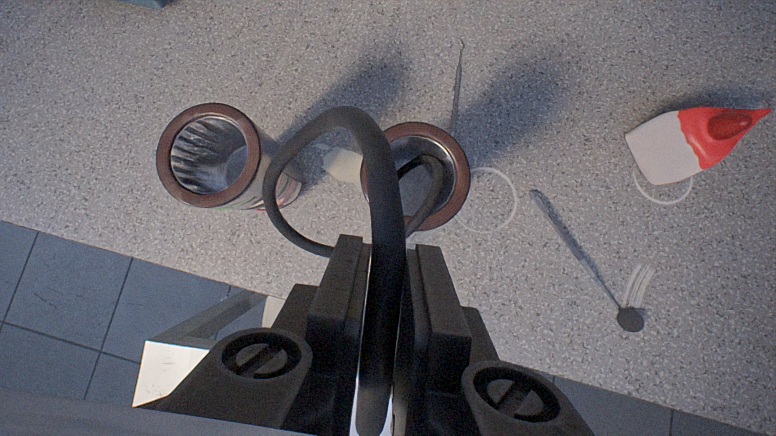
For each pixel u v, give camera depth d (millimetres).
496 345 446
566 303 452
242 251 476
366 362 87
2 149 511
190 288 1337
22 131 515
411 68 512
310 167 492
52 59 533
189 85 519
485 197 477
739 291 447
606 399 1229
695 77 496
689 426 1207
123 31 537
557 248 463
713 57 500
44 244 1383
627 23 513
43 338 1323
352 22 527
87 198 495
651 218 466
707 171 474
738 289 448
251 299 879
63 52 534
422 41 518
